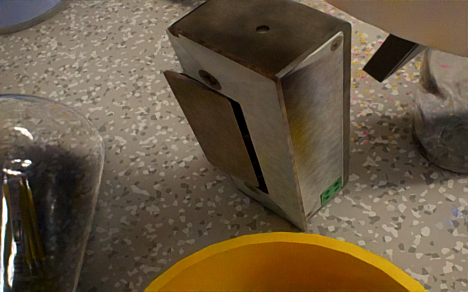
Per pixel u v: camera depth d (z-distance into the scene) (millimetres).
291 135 138
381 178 203
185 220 208
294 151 146
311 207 190
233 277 144
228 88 131
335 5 61
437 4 50
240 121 164
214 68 126
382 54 82
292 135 139
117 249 206
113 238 209
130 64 263
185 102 158
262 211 204
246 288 159
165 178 221
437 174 200
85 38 280
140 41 271
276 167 156
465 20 51
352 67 236
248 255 130
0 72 277
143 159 228
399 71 230
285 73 116
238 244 123
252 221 202
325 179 181
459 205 191
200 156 224
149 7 285
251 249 127
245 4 128
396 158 206
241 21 125
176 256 200
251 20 124
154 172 224
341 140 168
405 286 111
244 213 205
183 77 145
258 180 192
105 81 259
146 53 265
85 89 259
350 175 206
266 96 119
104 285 199
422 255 183
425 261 182
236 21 125
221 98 139
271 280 158
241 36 122
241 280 150
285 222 200
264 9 126
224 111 146
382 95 225
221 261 129
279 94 115
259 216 203
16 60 280
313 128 146
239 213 205
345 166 188
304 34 119
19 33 292
